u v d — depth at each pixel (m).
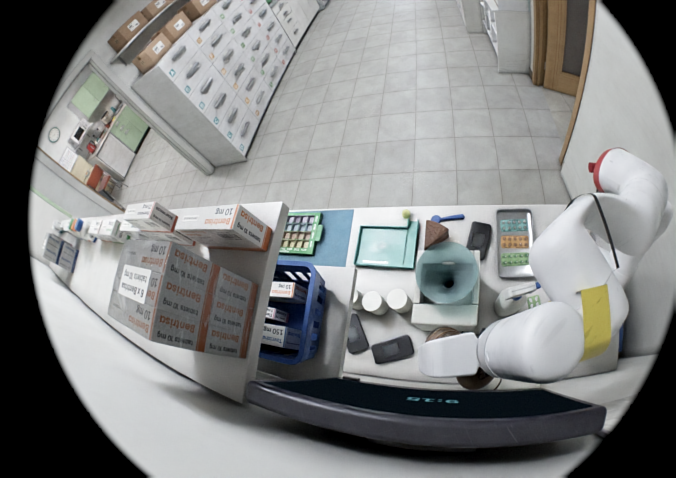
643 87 0.617
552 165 1.871
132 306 0.194
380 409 0.191
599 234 0.288
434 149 2.275
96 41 1.375
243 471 0.115
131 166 4.443
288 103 3.209
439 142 2.288
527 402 0.199
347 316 0.532
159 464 0.082
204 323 0.229
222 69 2.467
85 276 0.503
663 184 0.238
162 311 0.187
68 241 0.681
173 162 3.677
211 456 0.120
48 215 0.784
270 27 3.062
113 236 0.420
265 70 3.134
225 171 3.055
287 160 2.765
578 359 0.175
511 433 0.139
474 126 2.247
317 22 4.173
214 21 2.214
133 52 1.840
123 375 0.192
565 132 1.933
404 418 0.172
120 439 0.083
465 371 0.313
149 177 3.838
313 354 0.495
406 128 2.460
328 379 0.337
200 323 0.225
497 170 2.016
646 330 0.799
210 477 0.093
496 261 0.914
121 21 1.559
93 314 0.416
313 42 3.801
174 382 0.256
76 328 0.244
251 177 2.844
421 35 3.068
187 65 2.036
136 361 0.266
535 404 0.184
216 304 0.247
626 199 0.232
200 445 0.129
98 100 3.581
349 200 2.326
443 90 2.530
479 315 0.860
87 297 0.462
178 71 1.955
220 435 0.160
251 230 0.301
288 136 2.924
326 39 3.717
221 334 0.248
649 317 0.788
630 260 0.395
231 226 0.275
